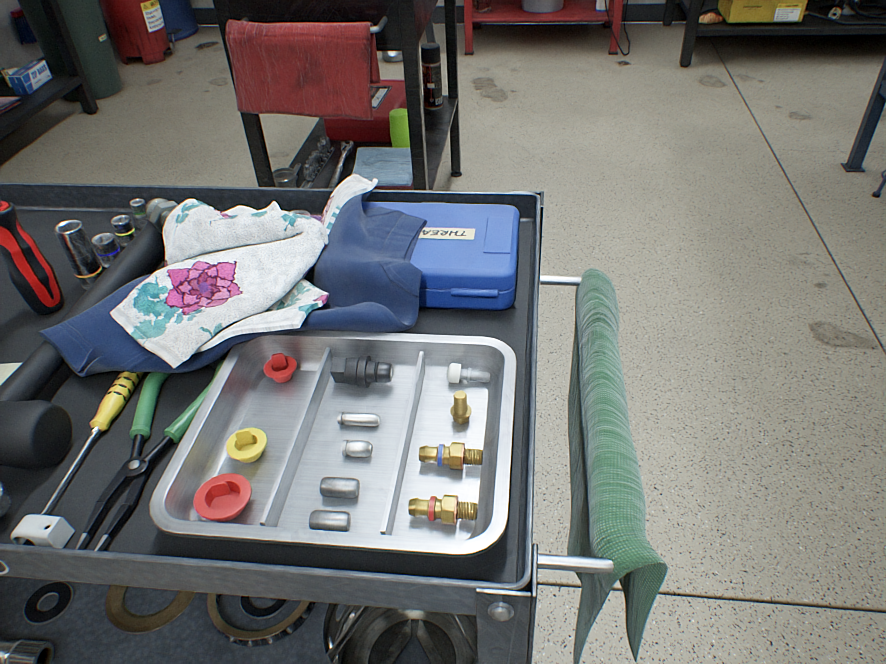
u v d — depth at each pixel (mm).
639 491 483
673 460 1511
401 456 446
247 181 2617
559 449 1547
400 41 1540
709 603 1255
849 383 1673
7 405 464
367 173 1911
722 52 3526
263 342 539
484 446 475
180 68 3650
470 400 510
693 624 1226
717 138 2752
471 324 582
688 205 2356
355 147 2111
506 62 3535
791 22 3232
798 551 1330
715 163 2587
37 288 592
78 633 733
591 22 3999
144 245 650
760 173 2512
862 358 1739
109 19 3578
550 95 3169
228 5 1527
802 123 2829
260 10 1529
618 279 2039
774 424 1581
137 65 3713
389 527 415
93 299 581
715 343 1803
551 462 1519
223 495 434
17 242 571
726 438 1554
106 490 449
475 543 387
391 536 393
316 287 579
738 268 2059
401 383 527
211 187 730
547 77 3348
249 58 1506
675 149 2690
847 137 2713
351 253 574
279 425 498
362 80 1514
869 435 1545
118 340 524
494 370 523
